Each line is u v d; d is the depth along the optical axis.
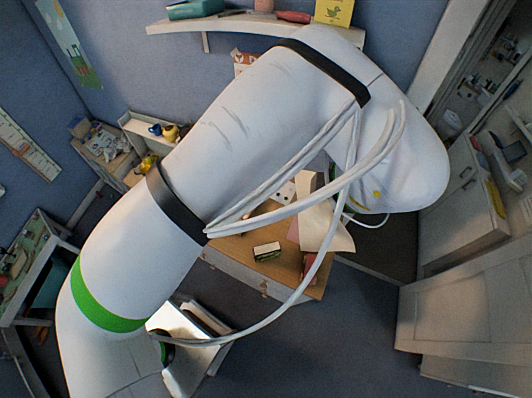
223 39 0.452
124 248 0.137
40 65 0.727
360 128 0.138
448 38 0.220
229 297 1.243
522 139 0.561
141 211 0.143
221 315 1.180
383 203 0.166
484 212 0.691
